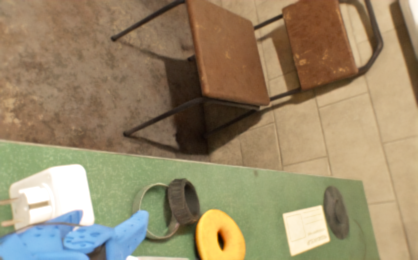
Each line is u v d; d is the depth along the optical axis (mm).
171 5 1354
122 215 502
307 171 1444
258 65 1506
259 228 722
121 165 524
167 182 579
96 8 1551
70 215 267
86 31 1478
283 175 846
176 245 557
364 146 1307
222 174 685
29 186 367
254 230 709
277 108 1586
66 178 342
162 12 1388
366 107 1323
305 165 1454
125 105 1521
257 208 736
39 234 206
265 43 1685
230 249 596
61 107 1303
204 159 1791
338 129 1383
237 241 604
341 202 1010
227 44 1374
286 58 1593
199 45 1246
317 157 1424
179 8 1984
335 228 959
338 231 967
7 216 396
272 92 1616
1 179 402
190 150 1735
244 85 1382
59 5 1417
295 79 1546
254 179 757
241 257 594
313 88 1398
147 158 563
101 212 480
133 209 513
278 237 762
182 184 544
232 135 1737
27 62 1255
